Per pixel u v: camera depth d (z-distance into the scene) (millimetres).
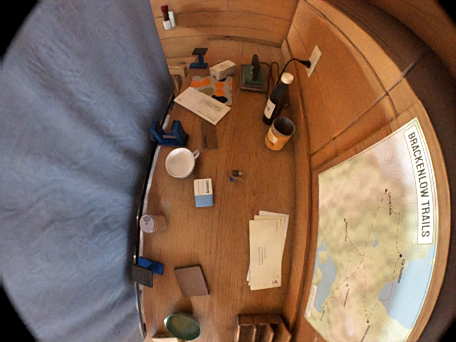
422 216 80
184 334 298
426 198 78
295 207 484
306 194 420
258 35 714
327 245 276
